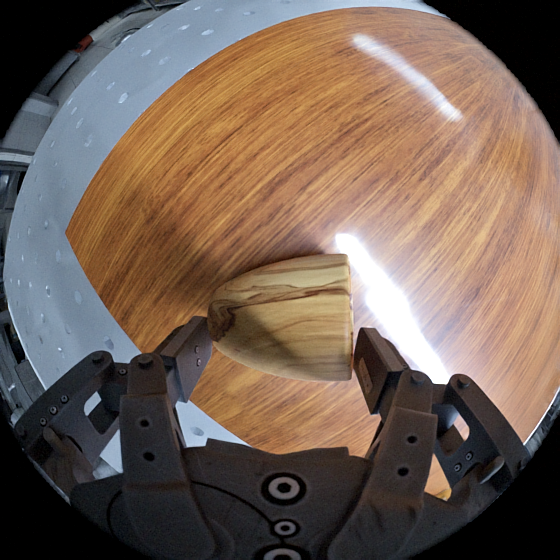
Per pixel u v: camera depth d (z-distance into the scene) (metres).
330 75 0.106
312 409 0.139
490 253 0.116
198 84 0.111
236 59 0.106
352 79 0.106
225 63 0.107
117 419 0.052
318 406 0.138
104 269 0.133
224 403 0.142
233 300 0.089
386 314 0.127
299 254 0.125
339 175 0.118
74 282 0.138
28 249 0.140
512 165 0.100
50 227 0.133
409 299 0.125
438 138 0.108
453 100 0.099
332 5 0.083
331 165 0.117
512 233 0.111
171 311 0.134
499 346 0.126
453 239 0.118
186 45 0.103
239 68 0.108
